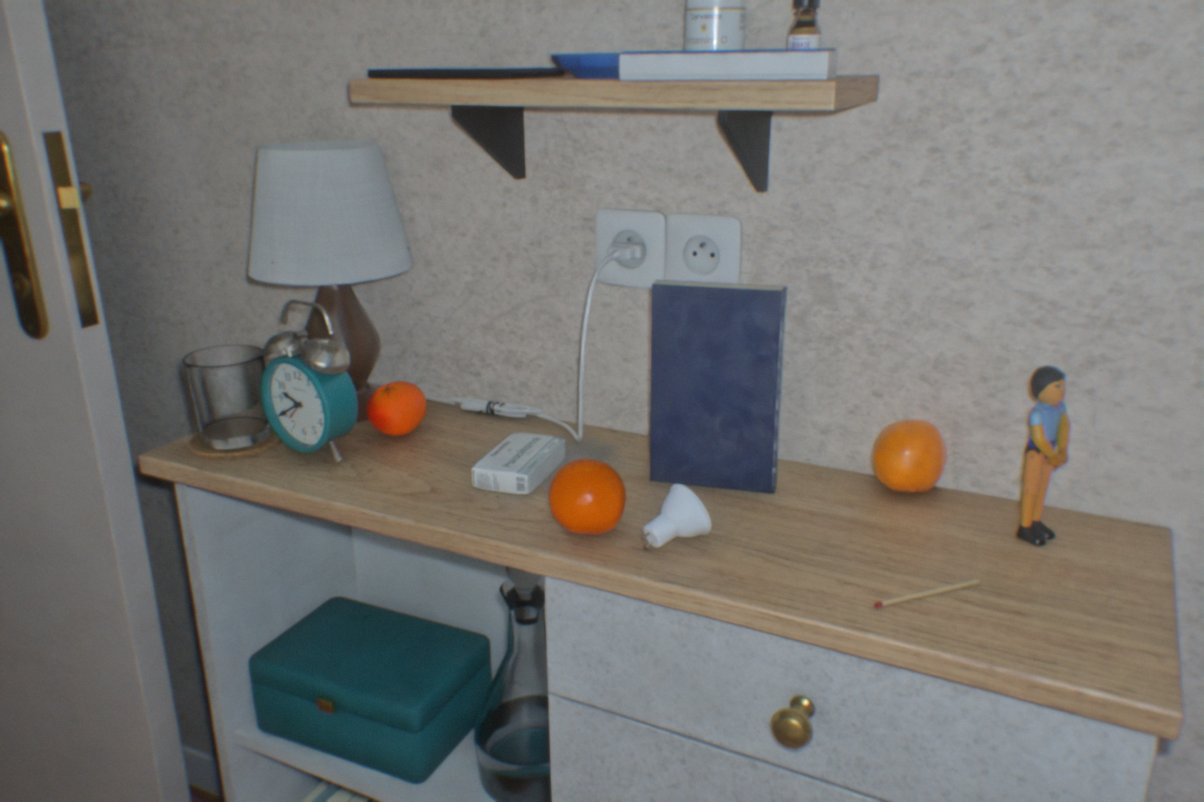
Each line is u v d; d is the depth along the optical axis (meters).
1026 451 0.814
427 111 1.094
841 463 0.993
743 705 0.786
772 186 0.940
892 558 0.806
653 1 0.940
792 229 0.944
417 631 1.195
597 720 0.864
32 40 0.965
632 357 1.068
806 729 0.725
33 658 1.272
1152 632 0.704
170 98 1.267
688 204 0.985
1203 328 0.813
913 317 0.916
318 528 1.261
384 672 1.118
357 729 1.100
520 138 1.039
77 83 1.337
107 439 1.098
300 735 1.146
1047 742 0.678
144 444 1.511
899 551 0.817
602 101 0.833
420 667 1.125
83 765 1.299
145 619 1.180
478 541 0.849
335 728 1.115
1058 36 0.798
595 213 1.036
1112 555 0.809
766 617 0.737
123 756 1.253
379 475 0.976
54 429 1.108
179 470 1.009
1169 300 0.818
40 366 1.084
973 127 0.845
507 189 1.077
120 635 1.176
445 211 1.124
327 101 1.154
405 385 1.065
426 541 0.878
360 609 1.244
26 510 1.179
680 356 0.906
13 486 1.175
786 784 0.790
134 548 1.151
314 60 1.144
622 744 0.859
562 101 0.850
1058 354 0.869
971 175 0.857
